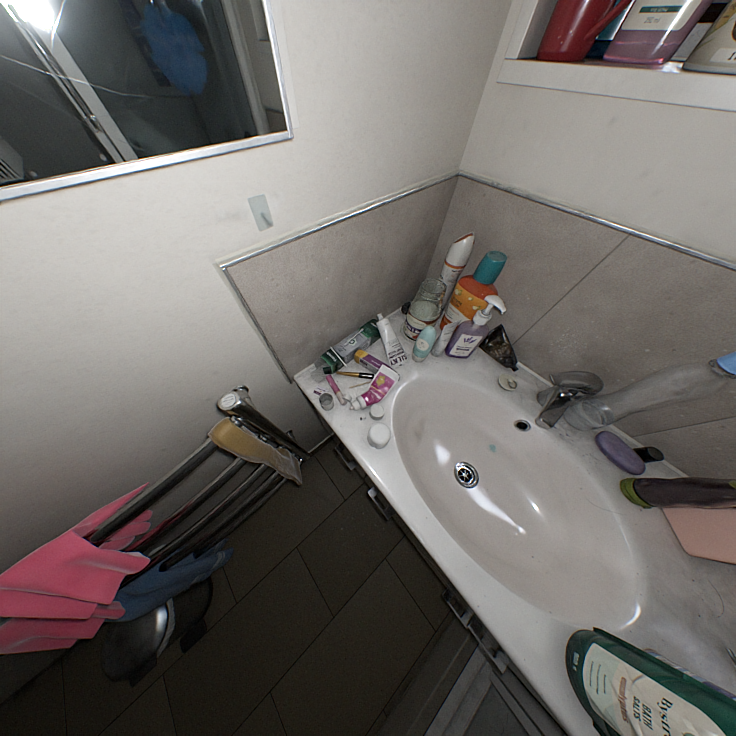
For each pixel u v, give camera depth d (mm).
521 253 410
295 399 627
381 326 517
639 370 373
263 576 925
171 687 772
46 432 265
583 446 436
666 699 207
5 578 228
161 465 444
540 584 366
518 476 504
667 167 258
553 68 274
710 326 292
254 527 1015
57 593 247
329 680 779
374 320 563
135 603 499
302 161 247
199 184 206
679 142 245
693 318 299
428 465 528
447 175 401
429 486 487
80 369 244
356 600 886
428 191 394
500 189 383
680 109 234
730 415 322
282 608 875
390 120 278
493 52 305
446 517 431
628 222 301
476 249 468
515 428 495
